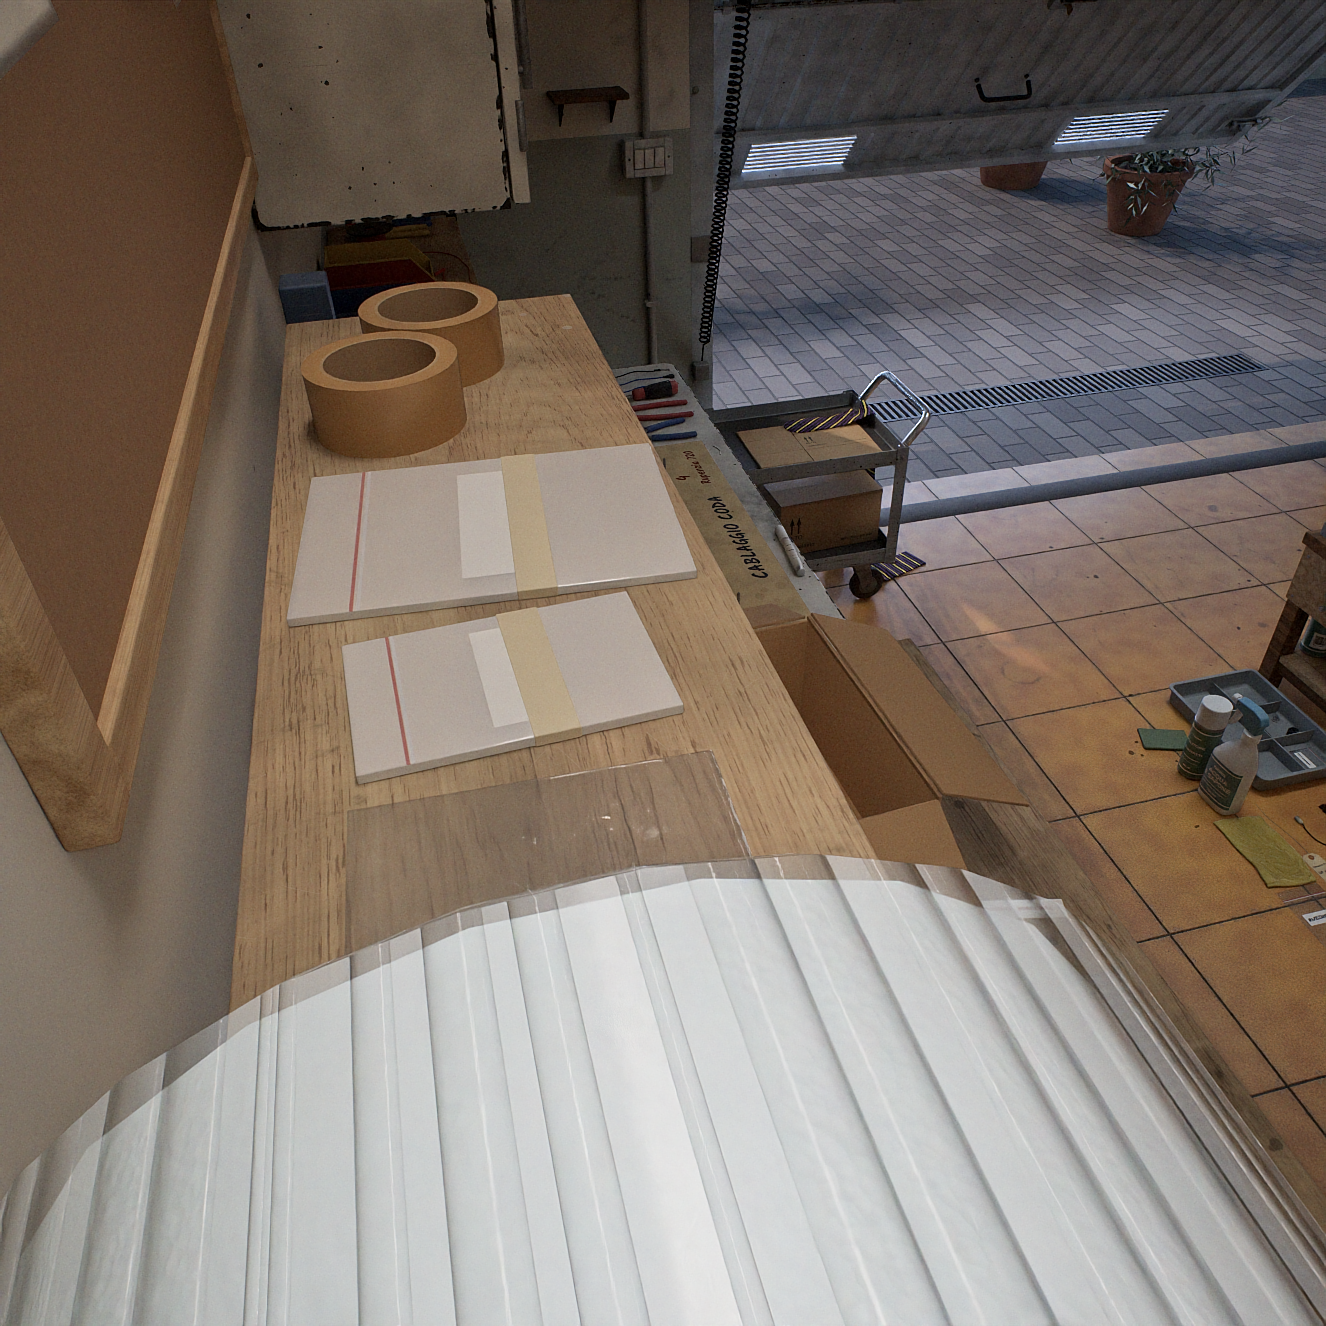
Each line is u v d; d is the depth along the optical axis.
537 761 0.474
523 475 0.675
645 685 0.505
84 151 0.426
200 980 0.425
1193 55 3.561
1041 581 3.107
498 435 0.736
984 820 1.144
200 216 0.660
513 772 0.468
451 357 0.724
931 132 3.732
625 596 0.565
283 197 0.988
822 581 3.134
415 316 0.847
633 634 0.538
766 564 1.713
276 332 1.024
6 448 0.296
